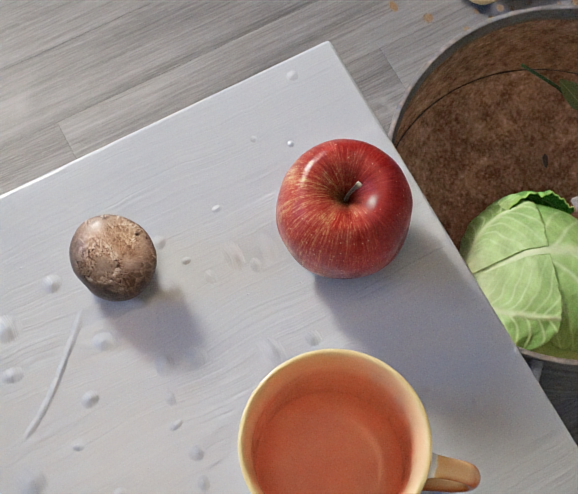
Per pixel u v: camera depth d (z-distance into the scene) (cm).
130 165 71.6
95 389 67.3
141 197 71.0
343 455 65.7
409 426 60.6
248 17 158.8
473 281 69.7
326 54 74.1
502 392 67.6
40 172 151.4
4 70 155.8
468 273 69.8
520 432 66.9
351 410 66.3
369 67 156.7
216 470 66.0
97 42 157.3
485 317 69.0
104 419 66.8
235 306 69.0
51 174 71.4
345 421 66.3
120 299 67.6
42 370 67.6
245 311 68.9
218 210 70.7
